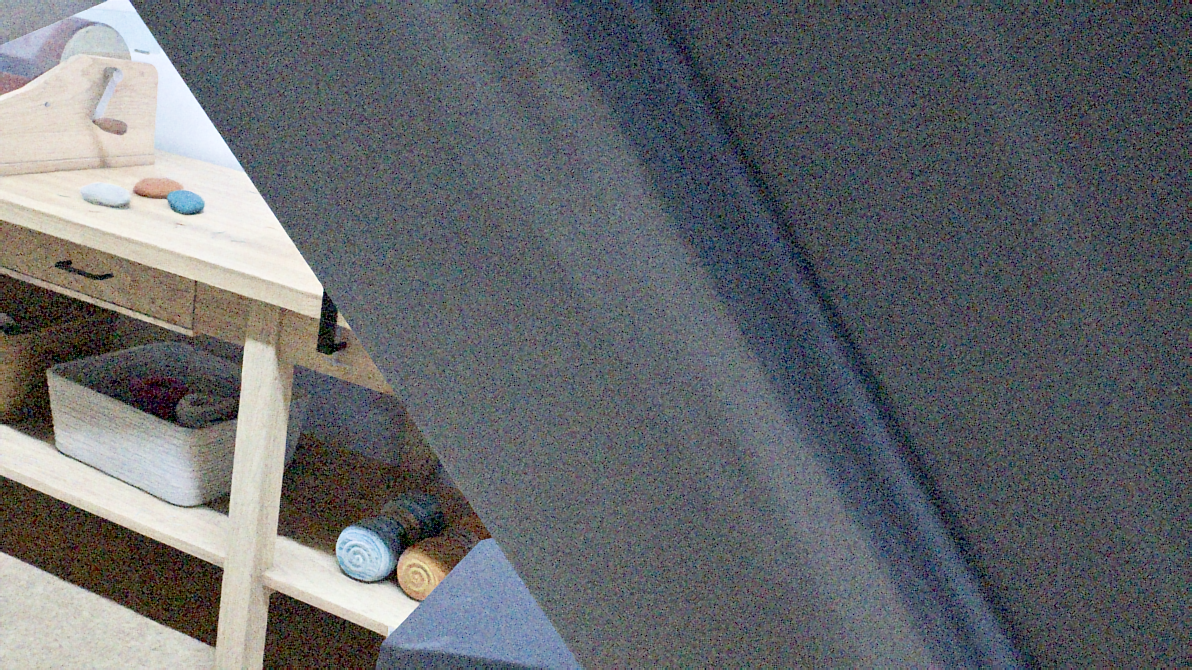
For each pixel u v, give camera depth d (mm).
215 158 2683
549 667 96
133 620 2256
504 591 115
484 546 129
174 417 2429
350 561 2058
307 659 2229
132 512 2168
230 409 2343
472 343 52
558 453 53
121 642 2181
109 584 2362
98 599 2304
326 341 1803
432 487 2493
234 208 2281
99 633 2197
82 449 2312
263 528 2008
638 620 56
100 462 2292
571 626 60
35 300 2733
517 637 104
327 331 1799
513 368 51
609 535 54
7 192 2097
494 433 55
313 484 2410
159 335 2844
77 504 2195
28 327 2650
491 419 54
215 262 1888
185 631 2250
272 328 1899
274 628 2311
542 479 54
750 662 53
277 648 2247
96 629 2207
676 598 53
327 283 56
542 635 102
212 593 2395
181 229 2055
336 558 2132
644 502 51
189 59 53
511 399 52
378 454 2642
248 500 1983
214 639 2241
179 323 1990
